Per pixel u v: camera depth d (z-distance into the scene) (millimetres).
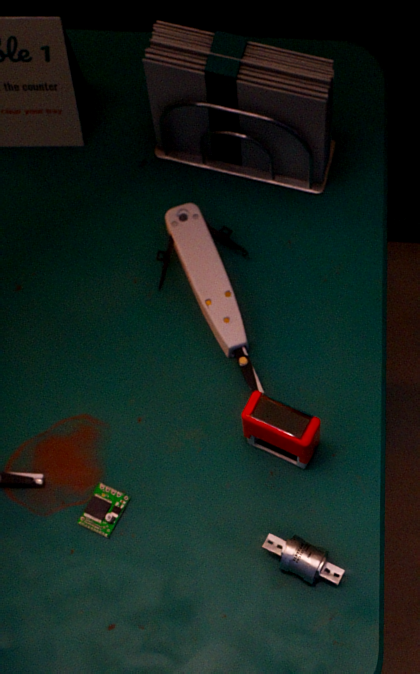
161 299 1116
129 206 1135
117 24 1491
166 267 1105
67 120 1120
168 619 1051
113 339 1105
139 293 1116
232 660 1046
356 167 1154
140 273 1121
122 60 1168
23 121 1119
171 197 1139
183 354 1105
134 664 1041
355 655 1051
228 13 1464
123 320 1110
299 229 1137
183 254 1105
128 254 1124
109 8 1465
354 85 1173
